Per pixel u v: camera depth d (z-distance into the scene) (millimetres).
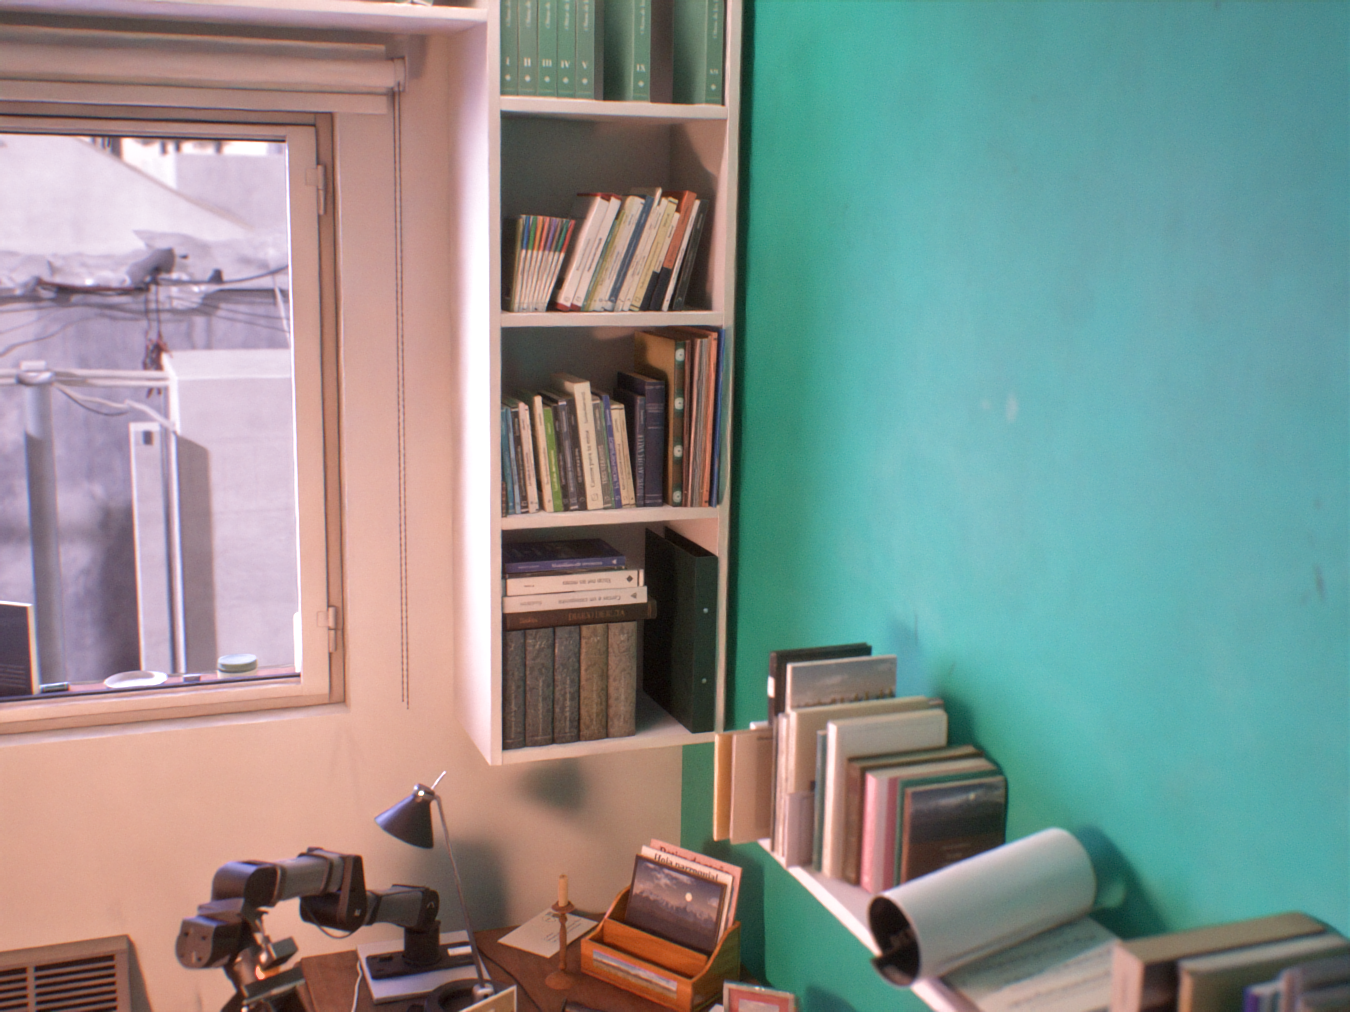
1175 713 1702
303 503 2823
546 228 2585
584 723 2762
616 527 2993
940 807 1987
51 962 2706
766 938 2786
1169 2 1651
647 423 2707
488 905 3050
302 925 2922
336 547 2873
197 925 2183
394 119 2685
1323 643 1492
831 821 2032
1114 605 1793
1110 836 1823
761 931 2806
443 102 2733
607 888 3135
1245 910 1614
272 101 2598
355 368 2765
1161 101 1672
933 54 2101
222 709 2854
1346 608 1463
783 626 2650
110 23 2523
